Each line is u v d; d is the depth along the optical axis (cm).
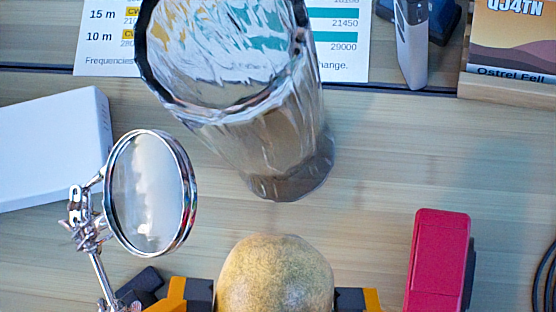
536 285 52.7
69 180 56.8
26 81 62.2
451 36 58.0
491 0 48.9
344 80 58.3
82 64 61.7
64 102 58.4
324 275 28.3
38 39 62.9
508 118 56.0
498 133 55.8
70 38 62.5
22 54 62.8
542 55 52.0
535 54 52.1
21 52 62.9
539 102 54.5
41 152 57.7
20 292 58.1
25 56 62.7
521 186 54.7
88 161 57.0
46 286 57.9
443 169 55.8
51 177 57.1
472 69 55.0
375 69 58.3
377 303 28.7
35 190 57.0
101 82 61.2
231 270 28.2
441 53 57.8
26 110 58.7
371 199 56.0
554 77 53.6
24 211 59.6
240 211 57.2
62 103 58.4
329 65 58.8
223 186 57.8
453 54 57.7
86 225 48.9
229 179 57.9
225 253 56.6
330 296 28.6
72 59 62.0
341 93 58.2
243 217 57.0
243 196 57.4
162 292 56.6
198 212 57.6
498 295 53.2
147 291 55.2
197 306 28.2
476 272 53.8
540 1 47.9
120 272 57.4
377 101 57.7
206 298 28.3
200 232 57.2
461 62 55.1
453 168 55.7
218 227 57.1
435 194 55.5
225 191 57.7
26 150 57.9
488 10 49.7
